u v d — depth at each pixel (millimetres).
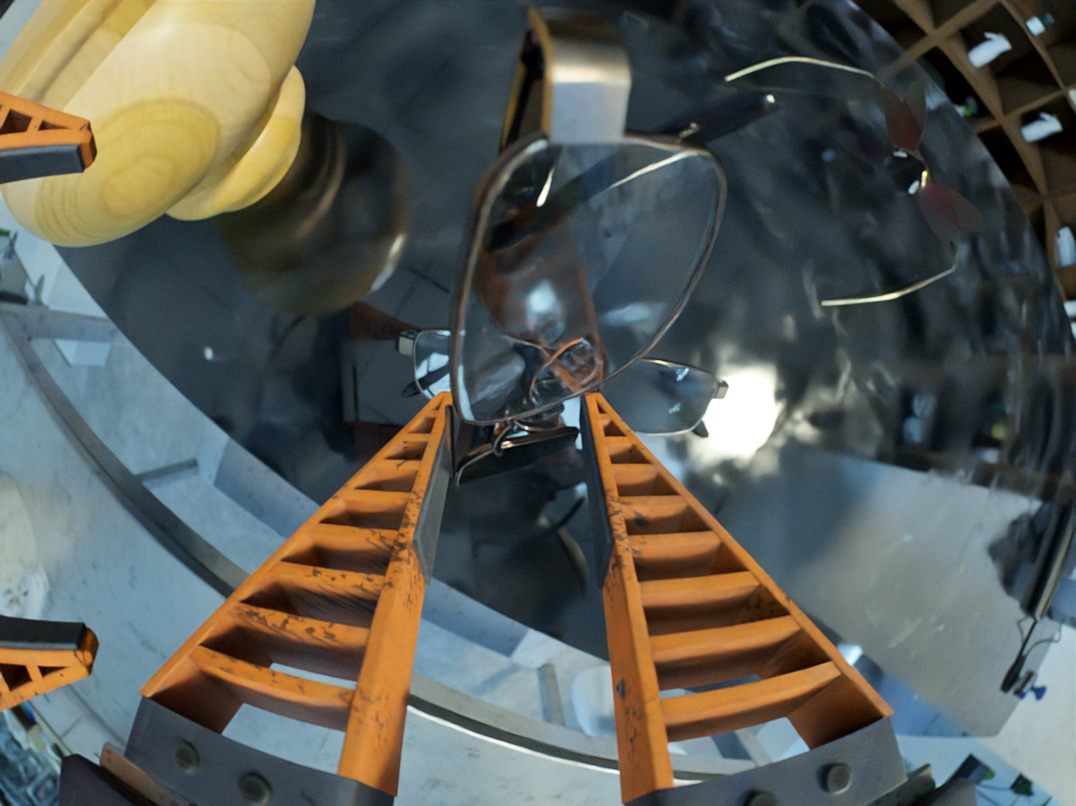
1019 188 703
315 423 175
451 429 67
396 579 61
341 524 77
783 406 189
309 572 60
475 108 174
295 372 174
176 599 244
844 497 194
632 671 51
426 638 1191
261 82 84
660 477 86
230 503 1135
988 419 204
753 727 1293
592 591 186
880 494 196
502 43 173
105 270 162
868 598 199
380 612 55
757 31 181
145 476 757
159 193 82
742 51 181
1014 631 231
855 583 198
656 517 79
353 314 175
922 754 582
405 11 168
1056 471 223
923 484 199
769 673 58
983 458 205
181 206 130
